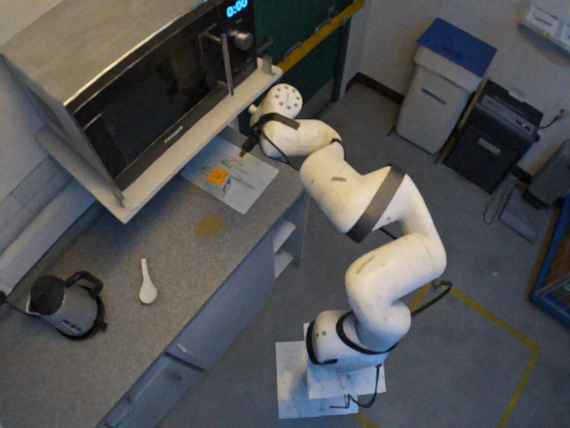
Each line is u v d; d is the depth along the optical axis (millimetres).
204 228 1286
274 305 2073
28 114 872
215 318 1418
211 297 1195
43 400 1008
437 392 1819
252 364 1925
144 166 822
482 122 2006
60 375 1051
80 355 1085
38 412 989
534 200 2180
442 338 1957
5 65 739
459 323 1990
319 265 2175
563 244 1883
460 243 2217
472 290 2077
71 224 1228
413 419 1760
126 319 1143
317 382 1025
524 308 2005
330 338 683
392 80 2610
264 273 1637
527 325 1955
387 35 2346
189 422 1781
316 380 1028
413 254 567
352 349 683
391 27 2277
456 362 1889
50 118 782
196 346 1424
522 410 1724
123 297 1176
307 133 777
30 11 714
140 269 1221
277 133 755
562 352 1856
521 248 2186
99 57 642
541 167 2034
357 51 2516
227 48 751
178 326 1135
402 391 1835
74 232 1249
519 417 1707
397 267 557
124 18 697
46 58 653
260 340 1985
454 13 1908
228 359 1938
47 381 1039
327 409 1797
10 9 671
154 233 1280
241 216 1306
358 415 1787
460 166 2373
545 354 1862
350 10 1957
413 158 2507
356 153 2528
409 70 2444
